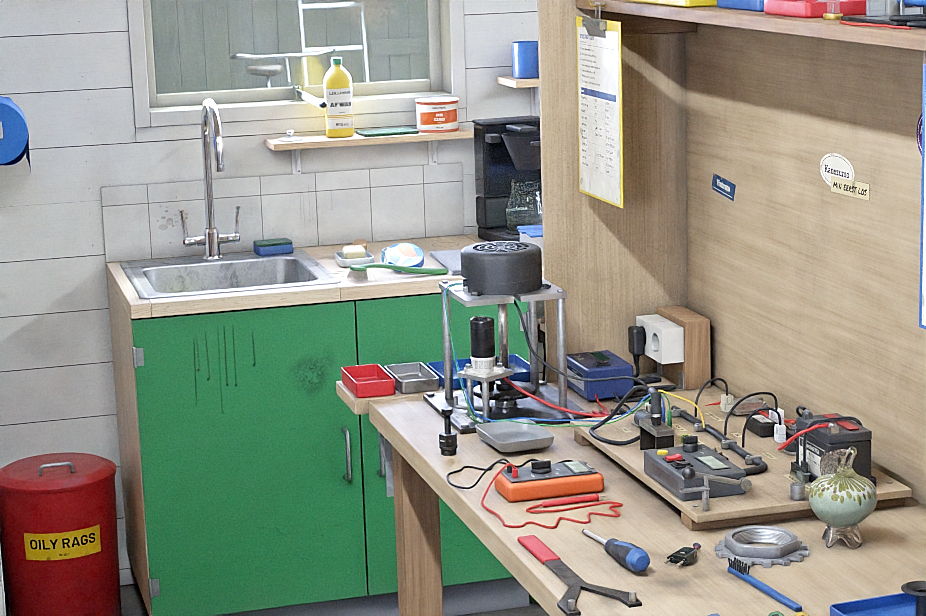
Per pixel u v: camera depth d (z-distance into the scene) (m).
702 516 2.749
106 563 4.901
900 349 2.885
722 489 2.823
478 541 4.893
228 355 4.624
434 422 3.402
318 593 4.802
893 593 2.498
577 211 3.614
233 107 5.099
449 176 5.297
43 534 4.801
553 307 3.637
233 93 5.200
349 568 4.812
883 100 2.869
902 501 2.858
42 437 5.132
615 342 3.686
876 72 2.883
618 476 3.047
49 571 4.823
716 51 3.457
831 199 3.064
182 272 5.008
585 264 3.639
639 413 3.191
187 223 5.124
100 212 5.062
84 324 5.106
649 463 2.929
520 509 2.897
